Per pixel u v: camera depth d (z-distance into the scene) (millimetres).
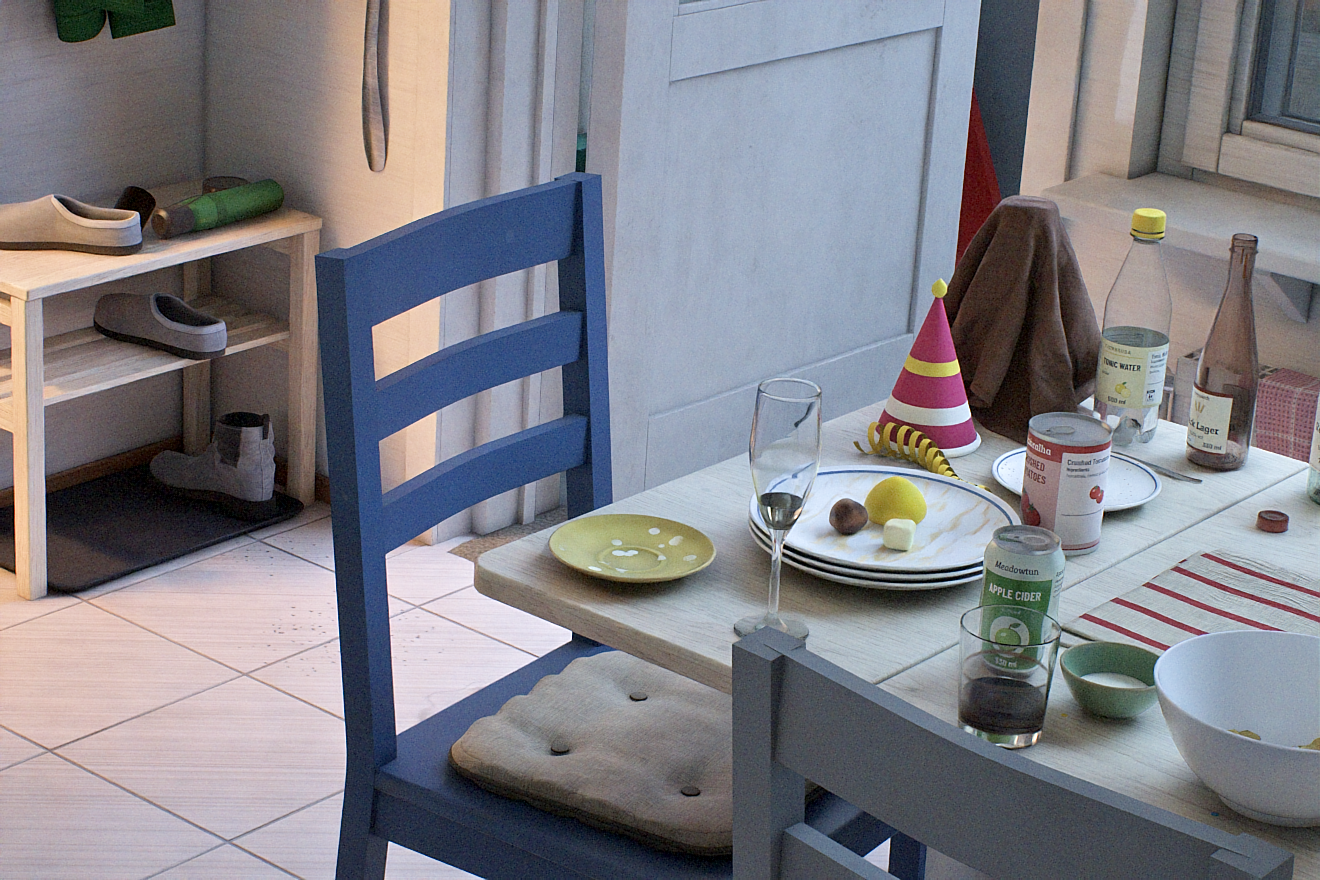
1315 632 2479
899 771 1812
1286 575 2591
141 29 4306
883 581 2509
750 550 2584
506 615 4231
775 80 4647
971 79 5037
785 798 1927
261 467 4473
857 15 4743
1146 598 2523
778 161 4712
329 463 2690
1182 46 3503
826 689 1852
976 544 2558
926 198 5037
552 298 4473
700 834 2634
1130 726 2290
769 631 1907
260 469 4472
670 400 4673
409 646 4112
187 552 4360
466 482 2850
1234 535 2685
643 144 4429
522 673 2983
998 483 2776
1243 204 3440
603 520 2585
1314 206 3440
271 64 4451
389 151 4330
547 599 2467
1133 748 2254
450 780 2752
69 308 4470
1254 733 2231
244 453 4461
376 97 4296
